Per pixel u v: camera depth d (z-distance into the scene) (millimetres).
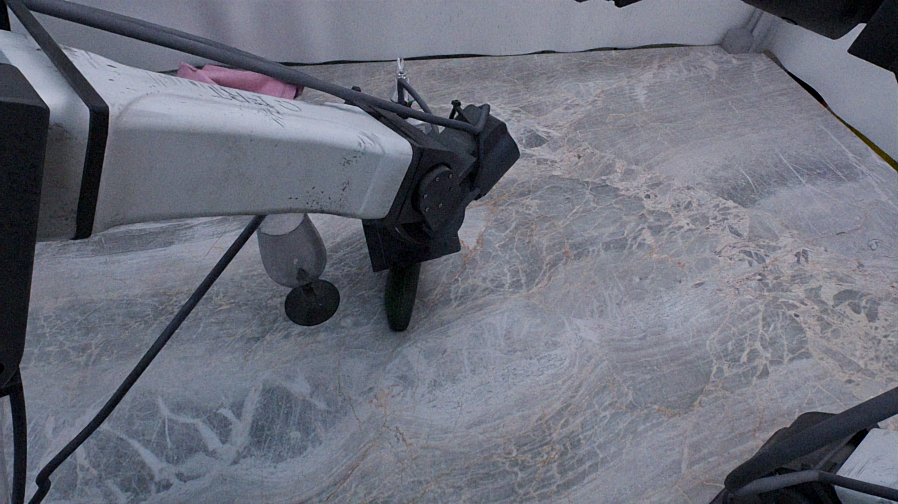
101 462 431
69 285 554
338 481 426
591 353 515
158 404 467
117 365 492
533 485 428
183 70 697
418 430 457
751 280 584
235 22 809
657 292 569
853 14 195
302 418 462
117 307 537
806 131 787
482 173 380
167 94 176
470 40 901
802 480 277
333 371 494
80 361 494
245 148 200
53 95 137
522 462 441
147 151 167
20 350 156
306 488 422
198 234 609
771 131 784
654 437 458
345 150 245
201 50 215
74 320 525
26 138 124
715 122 797
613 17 906
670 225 641
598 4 873
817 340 532
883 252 619
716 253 611
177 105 174
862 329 543
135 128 159
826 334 537
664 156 735
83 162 149
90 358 496
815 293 574
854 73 788
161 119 166
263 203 226
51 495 413
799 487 313
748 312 554
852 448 318
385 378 490
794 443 153
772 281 584
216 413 463
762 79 890
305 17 818
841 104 811
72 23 776
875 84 753
